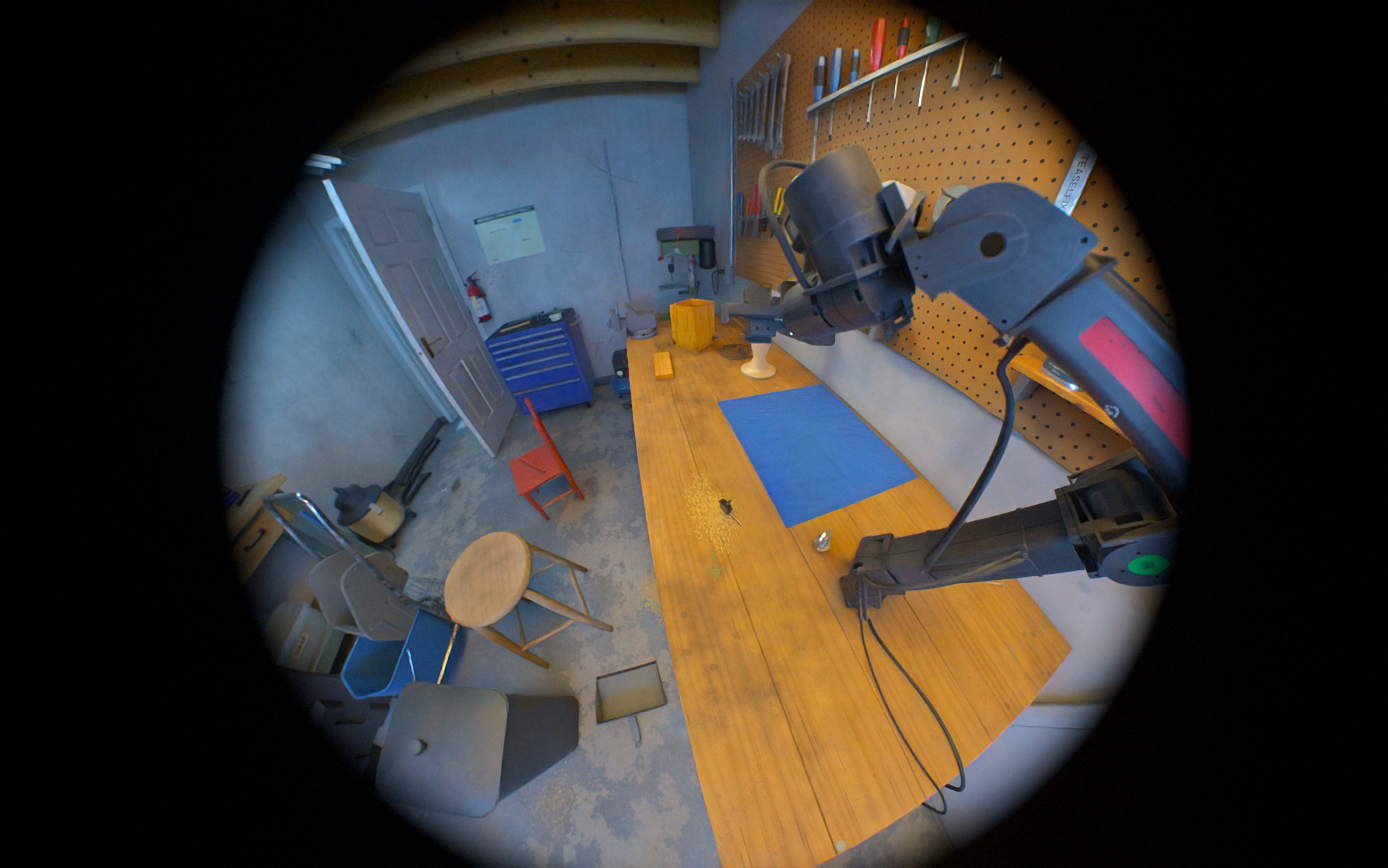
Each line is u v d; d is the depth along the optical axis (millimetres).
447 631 804
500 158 1187
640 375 945
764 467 594
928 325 446
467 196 1263
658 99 1204
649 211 1732
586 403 2301
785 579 407
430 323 1315
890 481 542
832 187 115
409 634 635
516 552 719
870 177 109
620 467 1806
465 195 1254
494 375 2123
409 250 1097
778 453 626
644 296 2195
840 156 105
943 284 106
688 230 1311
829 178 113
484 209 1362
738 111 776
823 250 141
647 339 1218
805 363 971
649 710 764
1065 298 73
